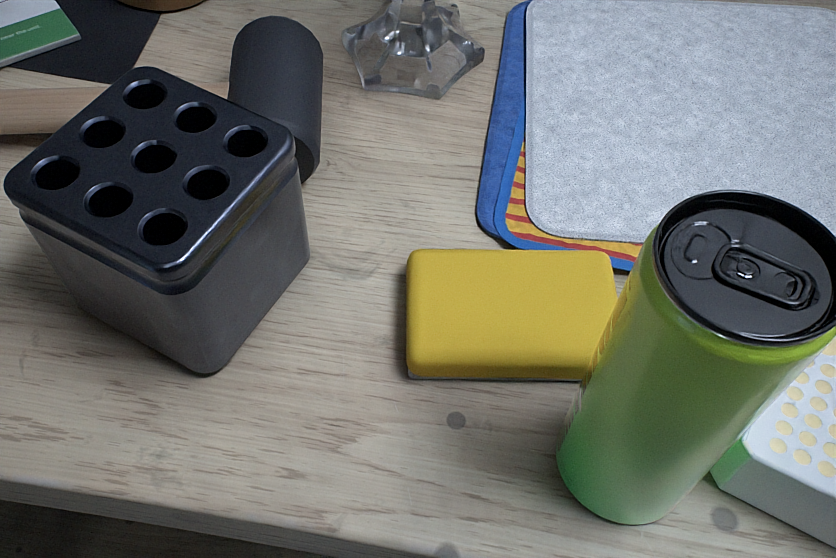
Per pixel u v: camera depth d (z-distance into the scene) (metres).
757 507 0.344
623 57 0.498
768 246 0.235
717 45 0.504
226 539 0.983
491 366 0.364
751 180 0.441
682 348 0.227
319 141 0.426
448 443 0.360
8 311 0.399
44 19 0.515
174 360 0.375
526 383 0.377
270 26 0.443
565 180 0.441
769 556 0.334
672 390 0.244
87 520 0.997
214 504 0.344
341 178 0.451
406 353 0.376
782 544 0.337
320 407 0.369
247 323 0.376
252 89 0.416
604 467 0.306
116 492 0.347
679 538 0.338
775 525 0.342
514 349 0.363
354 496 0.346
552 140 0.458
